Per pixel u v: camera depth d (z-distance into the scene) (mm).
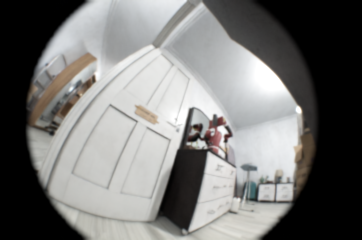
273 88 1321
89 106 511
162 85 973
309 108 83
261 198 1138
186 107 1131
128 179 535
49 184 186
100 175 428
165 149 803
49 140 699
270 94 1472
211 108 2059
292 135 1354
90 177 382
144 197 552
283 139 1571
